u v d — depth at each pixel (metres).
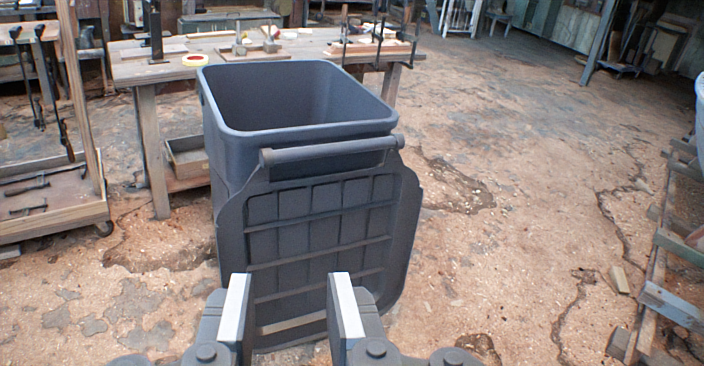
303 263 1.228
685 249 1.865
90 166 1.695
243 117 1.583
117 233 1.838
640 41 8.229
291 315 1.328
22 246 1.650
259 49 1.801
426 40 6.138
